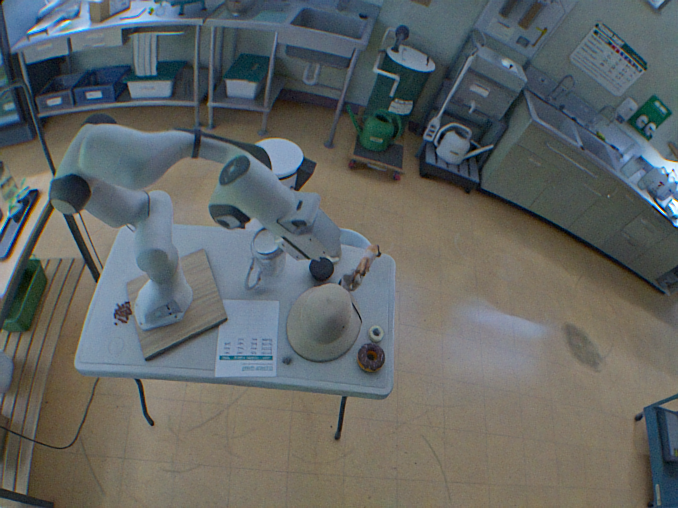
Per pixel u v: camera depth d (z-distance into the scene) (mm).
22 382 979
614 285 3547
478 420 2368
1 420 863
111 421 1389
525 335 2722
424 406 2214
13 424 936
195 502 1547
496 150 2540
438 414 2246
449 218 2645
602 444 2882
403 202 2476
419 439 2157
